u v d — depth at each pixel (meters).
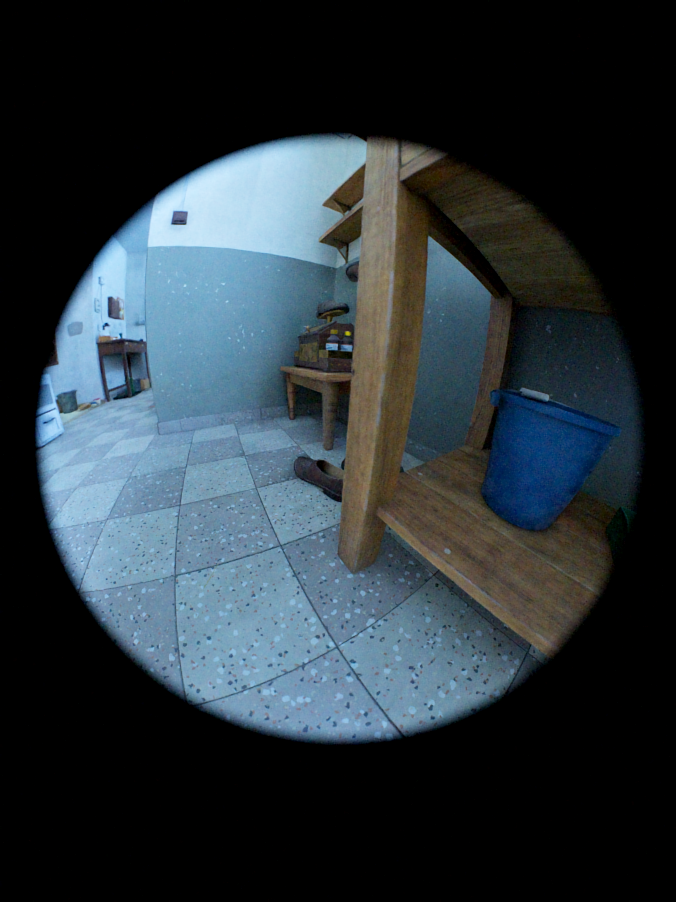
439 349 0.703
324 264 1.077
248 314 0.984
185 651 0.180
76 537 0.271
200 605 0.262
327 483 0.608
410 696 0.160
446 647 0.224
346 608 0.304
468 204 0.143
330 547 0.440
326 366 0.796
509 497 0.260
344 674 0.196
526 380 0.464
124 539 0.332
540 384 0.430
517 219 0.134
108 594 0.204
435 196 0.147
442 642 0.233
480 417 0.535
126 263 1.691
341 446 0.967
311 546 0.438
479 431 0.544
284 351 1.187
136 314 2.157
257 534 0.452
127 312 2.051
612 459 0.278
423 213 0.161
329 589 0.340
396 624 0.274
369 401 0.250
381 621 0.281
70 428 0.893
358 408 0.271
